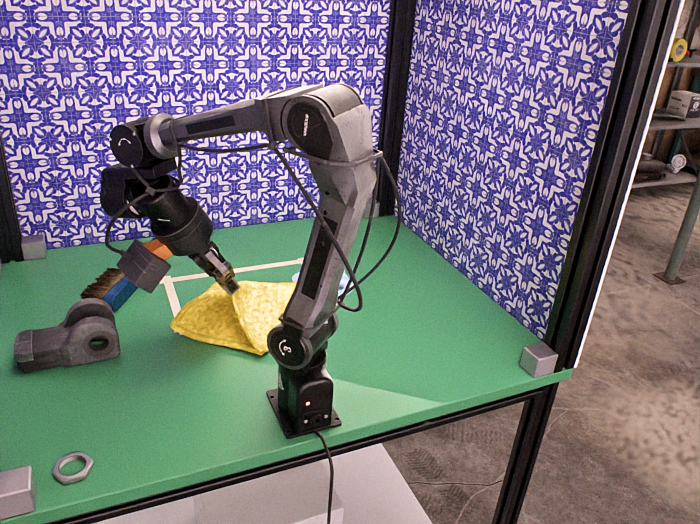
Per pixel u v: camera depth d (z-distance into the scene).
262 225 1.320
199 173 1.218
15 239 1.088
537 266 0.965
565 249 0.901
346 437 0.773
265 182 1.287
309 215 1.369
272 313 0.948
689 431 2.073
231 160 1.233
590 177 0.786
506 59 0.968
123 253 0.777
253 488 1.224
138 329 0.940
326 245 0.652
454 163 1.150
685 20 4.186
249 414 0.785
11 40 0.979
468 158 1.104
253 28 1.131
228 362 0.880
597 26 0.788
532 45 0.908
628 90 0.711
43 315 0.958
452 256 1.200
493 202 1.052
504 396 0.874
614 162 0.747
